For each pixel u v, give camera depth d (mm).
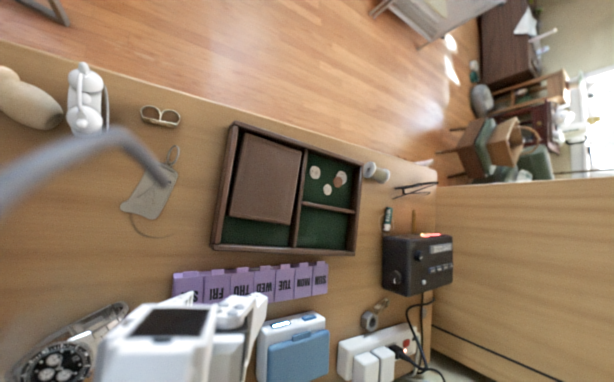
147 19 969
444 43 2316
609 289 391
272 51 1280
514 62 2385
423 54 2094
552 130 2078
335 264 416
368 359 381
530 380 460
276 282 329
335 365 408
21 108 194
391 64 1835
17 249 213
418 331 541
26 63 221
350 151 446
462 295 589
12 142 214
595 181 420
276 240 350
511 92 2494
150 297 269
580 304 417
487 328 535
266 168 325
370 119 1676
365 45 1683
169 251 282
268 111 1254
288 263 367
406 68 1941
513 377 483
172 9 1021
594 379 391
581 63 2272
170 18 1016
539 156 1983
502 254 529
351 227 416
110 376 63
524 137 2593
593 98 2228
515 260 507
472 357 552
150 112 276
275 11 1299
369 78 1690
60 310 227
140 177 269
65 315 229
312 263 382
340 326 417
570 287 431
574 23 2341
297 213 352
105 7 893
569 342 423
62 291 229
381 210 486
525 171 2062
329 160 409
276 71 1289
